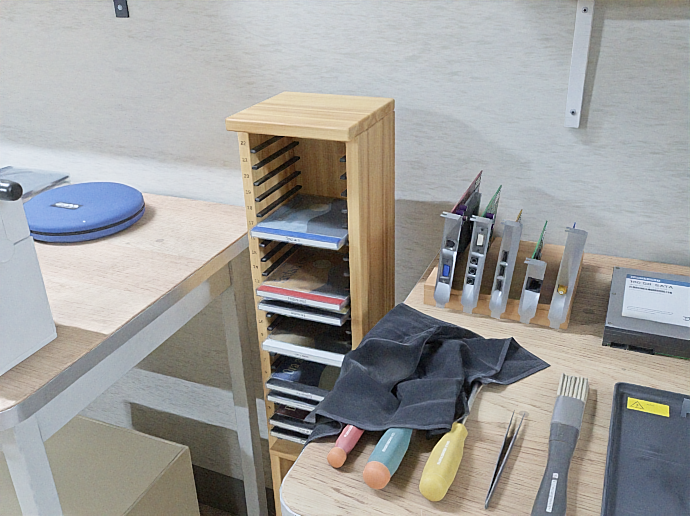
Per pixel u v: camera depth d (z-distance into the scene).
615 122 0.846
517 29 0.846
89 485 1.105
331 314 0.871
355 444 0.579
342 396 0.621
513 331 0.745
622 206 0.885
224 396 1.339
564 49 0.835
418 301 0.811
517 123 0.894
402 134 0.964
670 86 0.806
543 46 0.843
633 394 0.635
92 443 1.195
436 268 0.829
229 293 1.105
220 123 1.078
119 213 1.015
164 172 1.165
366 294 0.878
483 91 0.894
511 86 0.877
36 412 0.752
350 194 0.806
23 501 0.774
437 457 0.537
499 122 0.902
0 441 0.740
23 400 0.667
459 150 0.940
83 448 1.185
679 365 0.680
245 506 1.455
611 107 0.841
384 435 0.566
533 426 0.604
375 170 0.842
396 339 0.732
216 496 1.481
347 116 0.792
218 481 1.457
